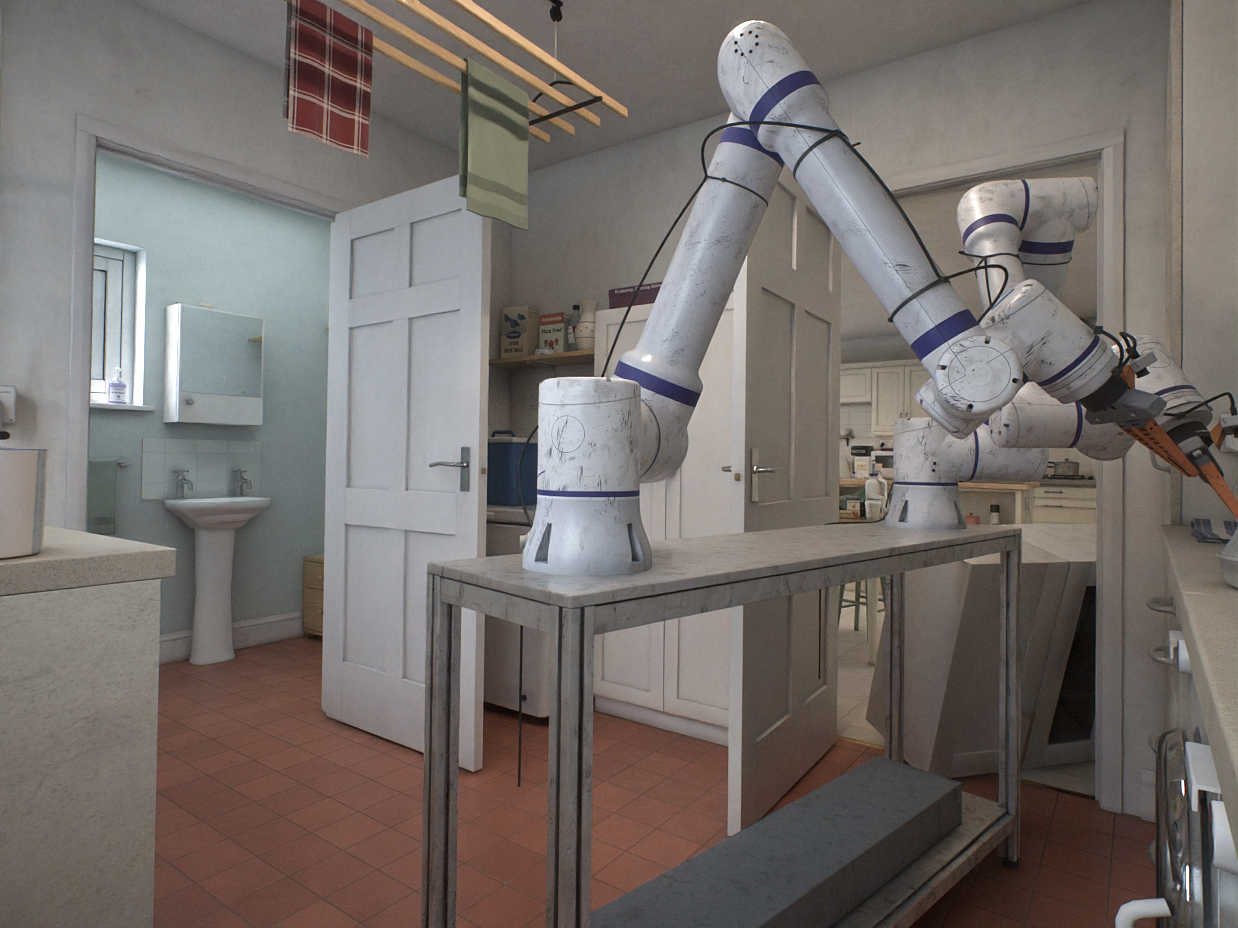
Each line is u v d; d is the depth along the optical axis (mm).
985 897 1740
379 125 3080
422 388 2592
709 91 2846
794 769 2319
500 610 977
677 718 2769
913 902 1488
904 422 1877
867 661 3804
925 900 1514
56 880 899
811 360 2483
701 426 2696
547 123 3136
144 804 978
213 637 3625
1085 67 2272
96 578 933
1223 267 1625
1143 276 2175
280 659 3695
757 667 2069
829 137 1002
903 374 7885
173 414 3534
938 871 1603
